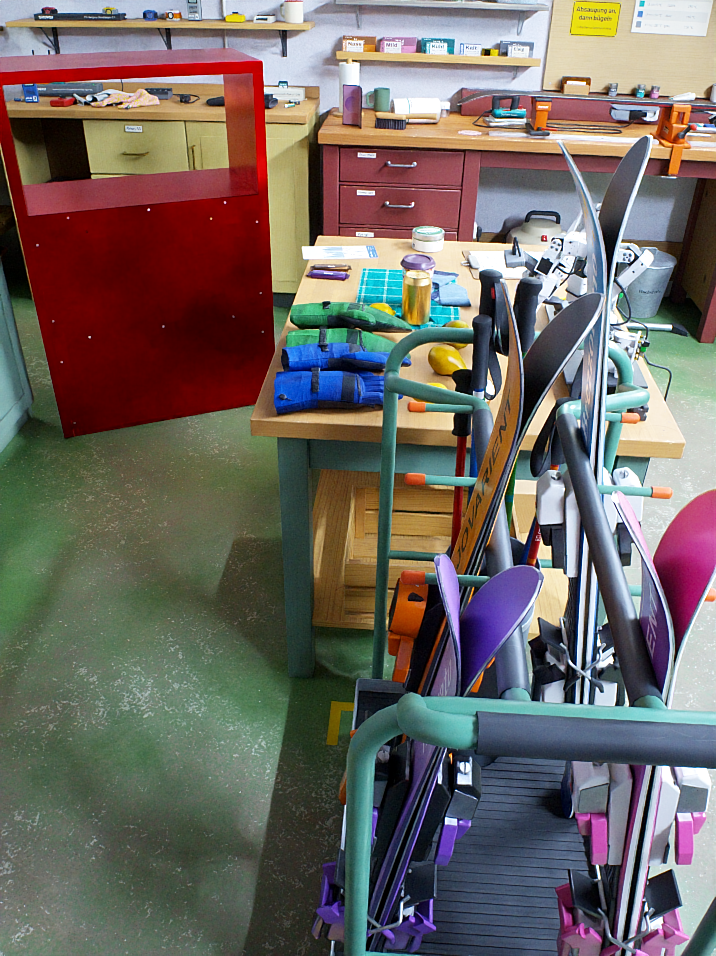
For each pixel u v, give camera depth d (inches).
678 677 76.01
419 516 78.73
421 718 22.31
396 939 41.48
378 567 59.51
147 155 133.59
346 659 77.29
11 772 65.78
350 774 26.63
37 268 96.17
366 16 134.96
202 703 72.43
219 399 115.97
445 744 21.88
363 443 60.44
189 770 66.49
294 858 60.20
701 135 130.42
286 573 67.67
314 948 54.64
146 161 134.17
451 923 50.87
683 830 32.04
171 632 79.78
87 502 97.74
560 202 150.72
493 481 31.63
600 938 38.16
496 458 31.90
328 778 66.17
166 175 109.34
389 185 129.51
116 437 110.53
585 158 125.09
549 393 60.90
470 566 33.93
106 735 69.21
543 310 74.73
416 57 133.17
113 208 95.84
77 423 109.32
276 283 145.26
